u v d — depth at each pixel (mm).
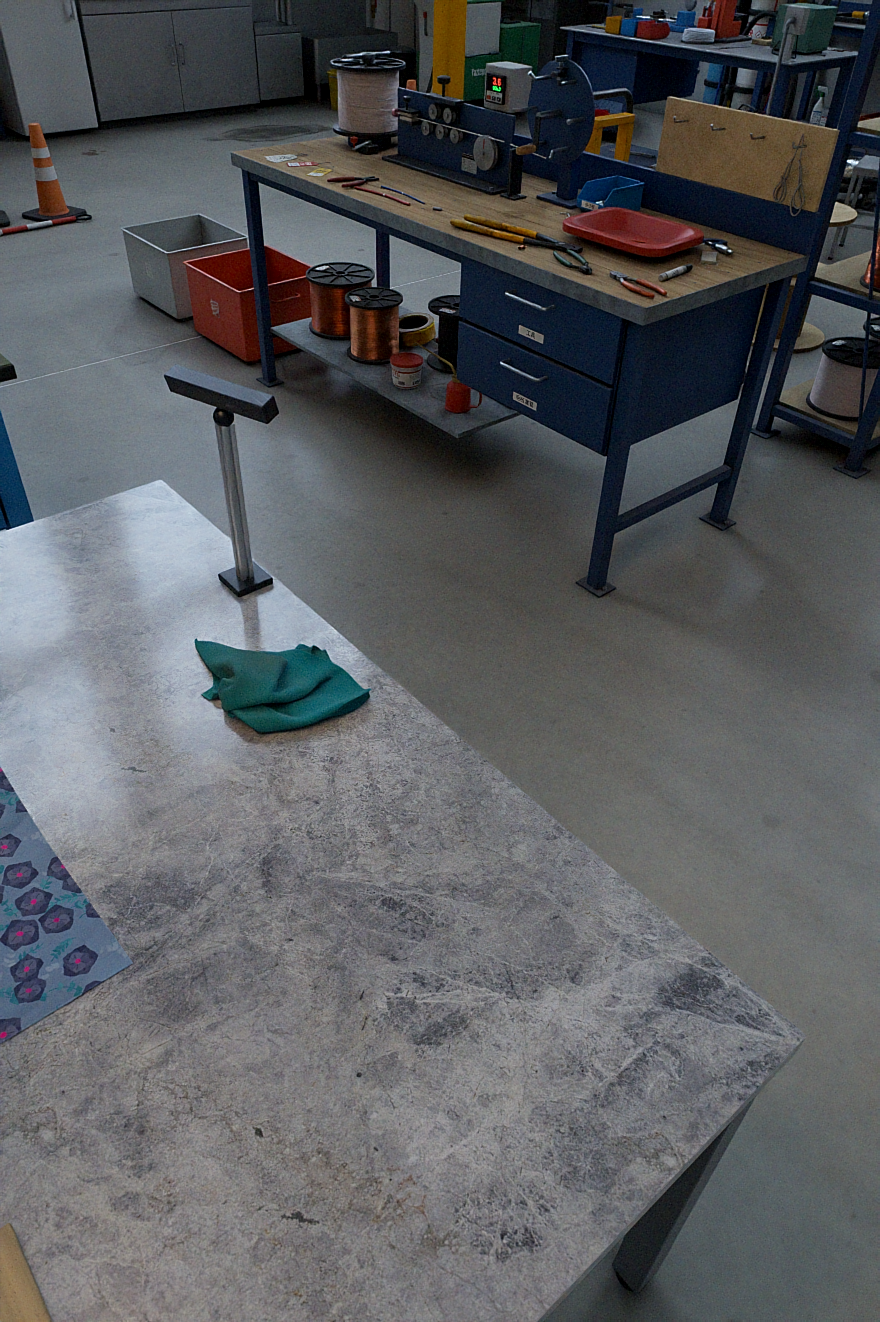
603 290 2102
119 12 6575
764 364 2516
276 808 1046
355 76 2972
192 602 1337
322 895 959
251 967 894
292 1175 752
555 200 2646
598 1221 731
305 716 1143
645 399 2316
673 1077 821
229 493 1267
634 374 2156
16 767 1085
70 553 1425
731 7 5008
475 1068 823
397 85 3048
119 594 1348
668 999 878
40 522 1491
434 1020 857
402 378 3015
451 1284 696
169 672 1219
